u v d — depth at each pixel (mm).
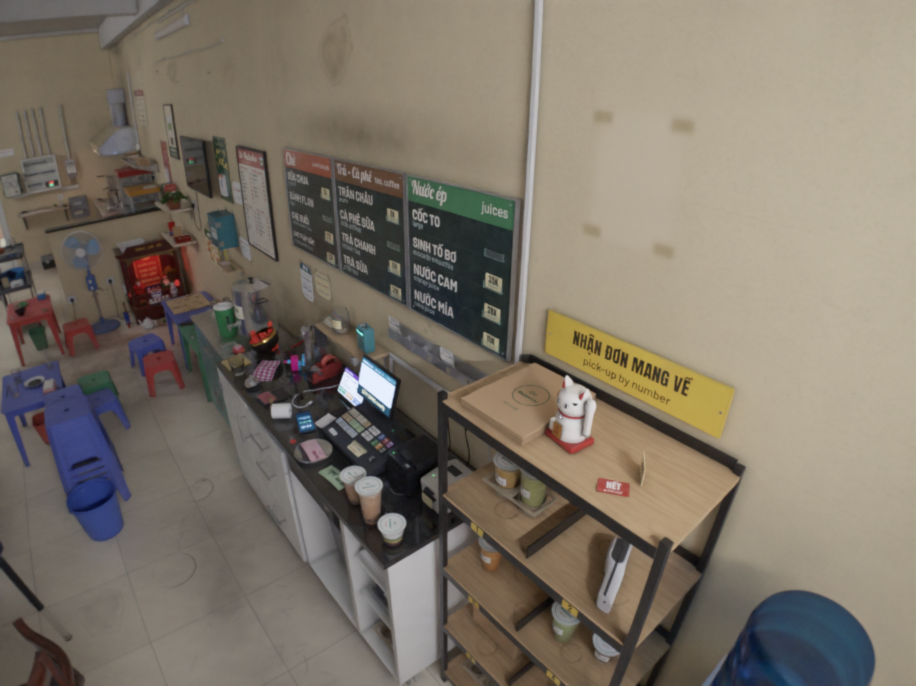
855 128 815
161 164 5310
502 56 1393
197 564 2657
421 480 1888
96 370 4460
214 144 3597
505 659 1804
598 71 1185
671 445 1280
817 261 937
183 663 2137
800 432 1051
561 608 1493
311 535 2525
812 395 1012
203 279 5020
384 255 2142
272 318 3189
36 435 3567
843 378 953
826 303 944
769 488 1141
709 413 1204
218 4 2902
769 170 959
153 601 2420
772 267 1011
